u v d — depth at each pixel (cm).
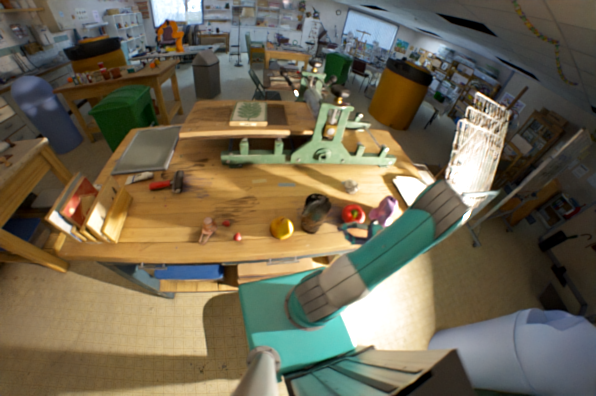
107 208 45.7
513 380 49.7
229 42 557.0
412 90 281.8
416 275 157.0
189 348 92.3
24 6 106.9
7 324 53.1
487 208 250.4
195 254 52.6
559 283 171.9
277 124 80.6
